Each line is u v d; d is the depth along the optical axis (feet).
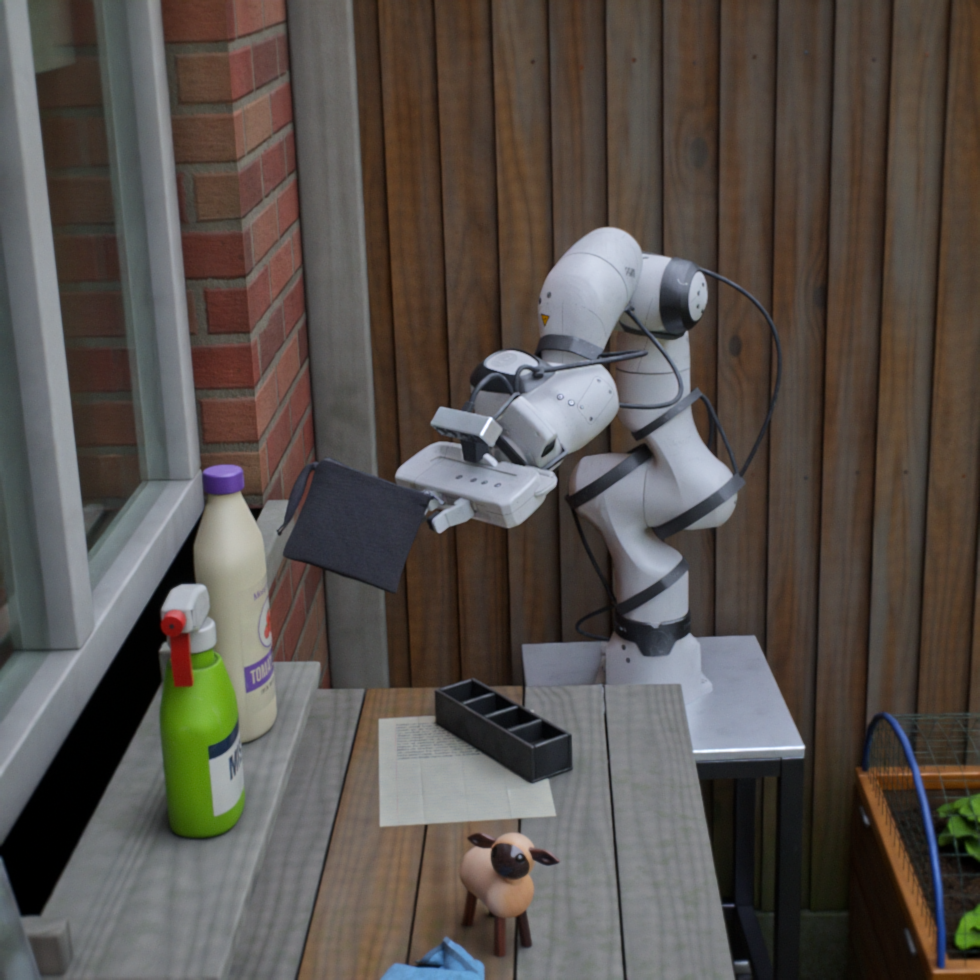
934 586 9.512
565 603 9.611
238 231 7.262
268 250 7.915
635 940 5.827
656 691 7.752
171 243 7.094
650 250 9.011
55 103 7.123
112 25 6.827
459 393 9.262
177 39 7.028
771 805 9.957
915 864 9.012
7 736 5.018
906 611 9.582
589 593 9.605
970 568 9.499
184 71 7.066
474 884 5.782
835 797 9.939
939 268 8.965
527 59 8.728
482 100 8.804
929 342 9.118
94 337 7.424
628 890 6.136
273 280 8.039
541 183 8.924
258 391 7.571
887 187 8.845
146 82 6.891
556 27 8.658
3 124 5.106
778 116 8.754
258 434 7.548
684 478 8.273
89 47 7.049
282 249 8.326
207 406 7.503
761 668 9.089
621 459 8.465
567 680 9.023
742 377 9.194
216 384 7.471
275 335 8.064
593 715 7.533
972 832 8.963
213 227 7.260
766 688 8.846
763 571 9.545
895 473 9.326
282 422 8.216
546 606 9.644
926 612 9.556
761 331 9.126
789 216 8.916
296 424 8.657
